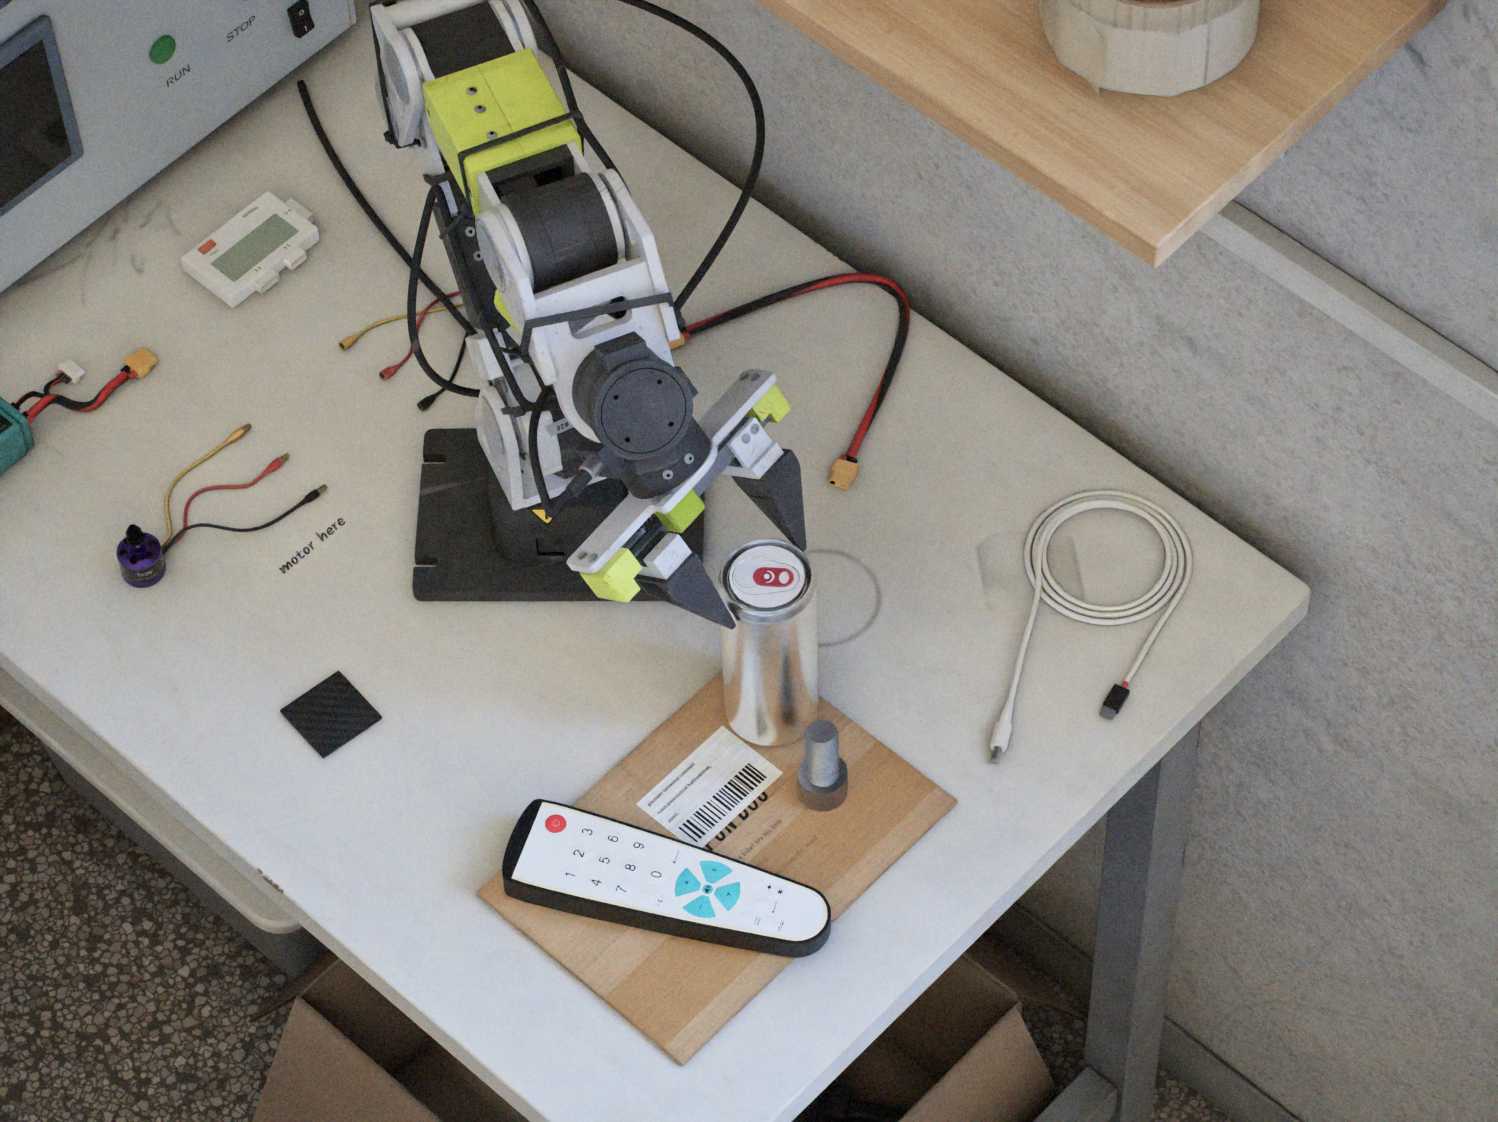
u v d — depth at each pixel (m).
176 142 2.592
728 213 2.581
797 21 1.975
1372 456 2.292
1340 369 2.258
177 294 2.553
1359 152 2.112
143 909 3.148
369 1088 2.815
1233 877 2.762
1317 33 1.947
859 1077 3.038
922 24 1.958
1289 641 2.497
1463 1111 2.738
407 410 2.492
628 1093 2.204
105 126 2.523
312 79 2.660
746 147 2.595
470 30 2.206
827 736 2.257
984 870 2.283
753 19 2.483
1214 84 1.929
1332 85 1.927
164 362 2.520
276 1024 3.084
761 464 2.210
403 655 2.382
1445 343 2.160
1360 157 2.115
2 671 3.102
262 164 2.617
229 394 2.503
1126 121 1.916
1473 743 2.415
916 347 2.511
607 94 2.688
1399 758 2.492
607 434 2.081
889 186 2.494
